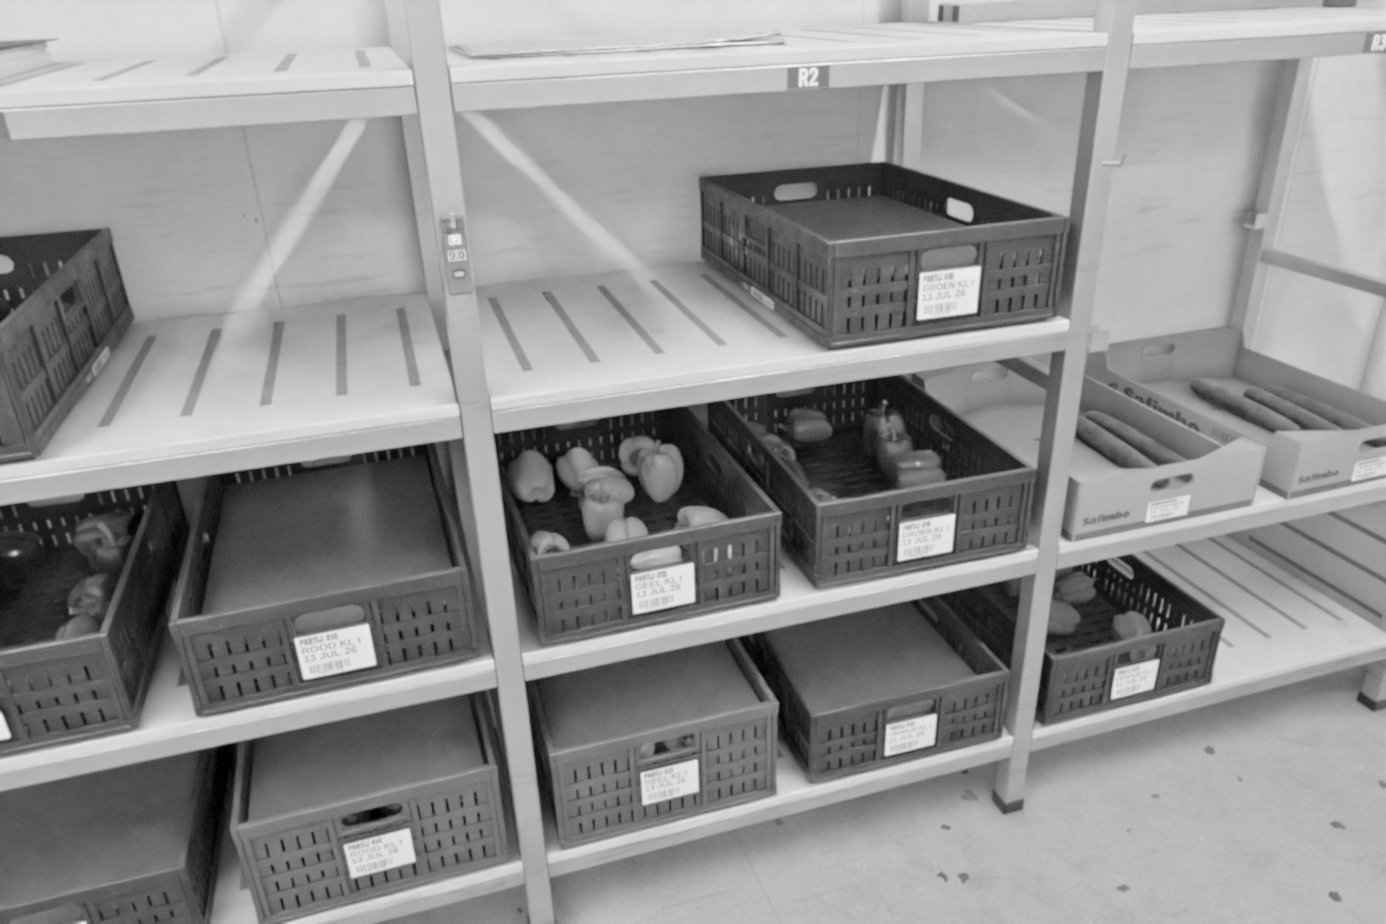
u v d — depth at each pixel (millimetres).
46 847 1662
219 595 1552
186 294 1810
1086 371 2429
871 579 1729
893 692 1957
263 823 1544
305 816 1563
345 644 1466
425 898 1702
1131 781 2143
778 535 1626
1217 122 2315
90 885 1507
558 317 1717
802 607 1694
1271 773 2152
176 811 1727
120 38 1628
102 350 1549
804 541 1724
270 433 1312
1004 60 1408
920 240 1482
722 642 1974
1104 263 2379
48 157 1664
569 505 1979
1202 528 1906
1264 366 2417
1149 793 2111
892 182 2031
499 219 1921
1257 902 1858
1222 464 1854
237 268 1818
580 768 1699
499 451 2050
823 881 1930
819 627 2159
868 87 2034
